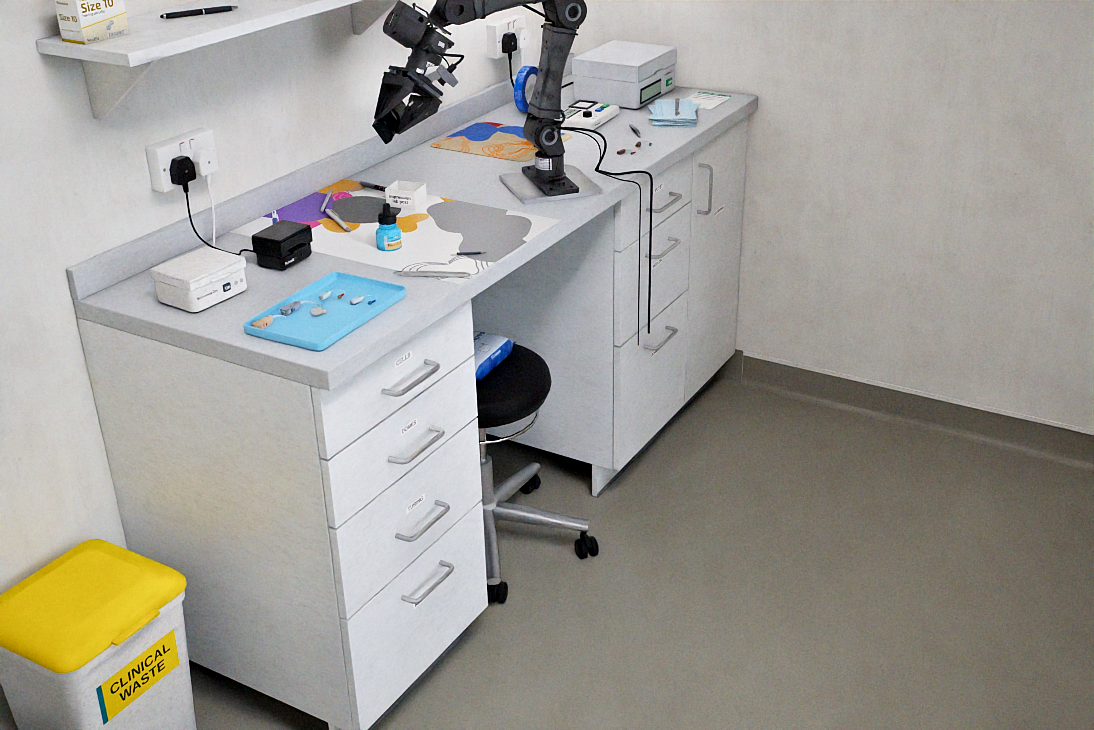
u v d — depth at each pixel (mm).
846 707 2525
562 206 2617
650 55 3296
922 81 3121
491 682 2613
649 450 3435
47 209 2155
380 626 2316
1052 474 3283
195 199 2451
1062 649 2670
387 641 2350
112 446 2372
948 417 3464
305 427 2050
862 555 2982
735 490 3246
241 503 2232
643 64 3222
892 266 3366
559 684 2603
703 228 3288
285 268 2329
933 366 3426
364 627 2269
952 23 3027
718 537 3060
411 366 2213
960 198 3193
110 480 2420
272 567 2264
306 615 2271
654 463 3374
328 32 2684
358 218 2578
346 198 2690
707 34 3367
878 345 3486
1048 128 3013
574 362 3081
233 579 2346
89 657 2078
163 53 2018
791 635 2726
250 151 2555
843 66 3209
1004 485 3240
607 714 2521
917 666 2630
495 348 2803
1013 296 3228
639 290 2882
